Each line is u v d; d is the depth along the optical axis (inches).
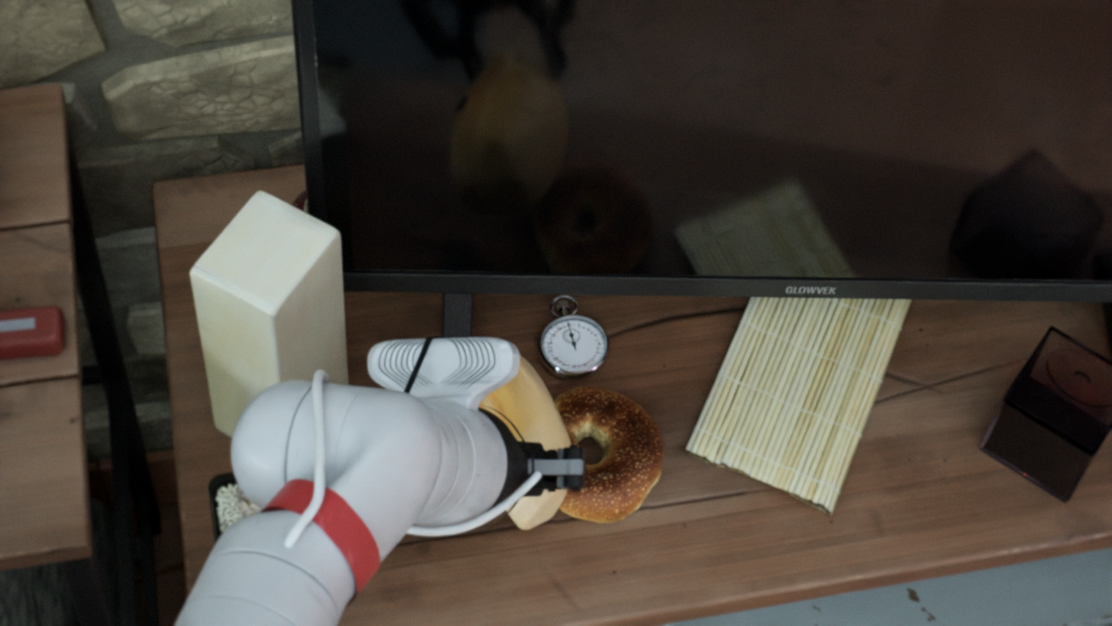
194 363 58.62
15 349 51.47
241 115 61.79
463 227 55.17
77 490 49.97
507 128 51.61
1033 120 52.30
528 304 60.90
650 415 59.02
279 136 63.92
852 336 60.92
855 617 65.97
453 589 55.20
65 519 49.49
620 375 59.73
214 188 62.33
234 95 60.85
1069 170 54.20
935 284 58.51
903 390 60.34
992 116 52.08
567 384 59.37
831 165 53.54
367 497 38.56
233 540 37.57
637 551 56.40
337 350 56.01
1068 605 66.95
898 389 60.35
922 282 58.43
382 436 39.13
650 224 55.44
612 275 57.52
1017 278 58.52
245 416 40.14
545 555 56.06
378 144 51.93
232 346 52.83
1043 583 67.34
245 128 62.41
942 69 50.39
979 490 58.57
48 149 55.98
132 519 79.07
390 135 51.64
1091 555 68.13
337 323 55.01
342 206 54.11
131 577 64.60
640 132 51.99
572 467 48.58
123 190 63.44
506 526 56.47
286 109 62.14
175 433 57.26
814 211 55.27
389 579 55.20
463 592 55.18
